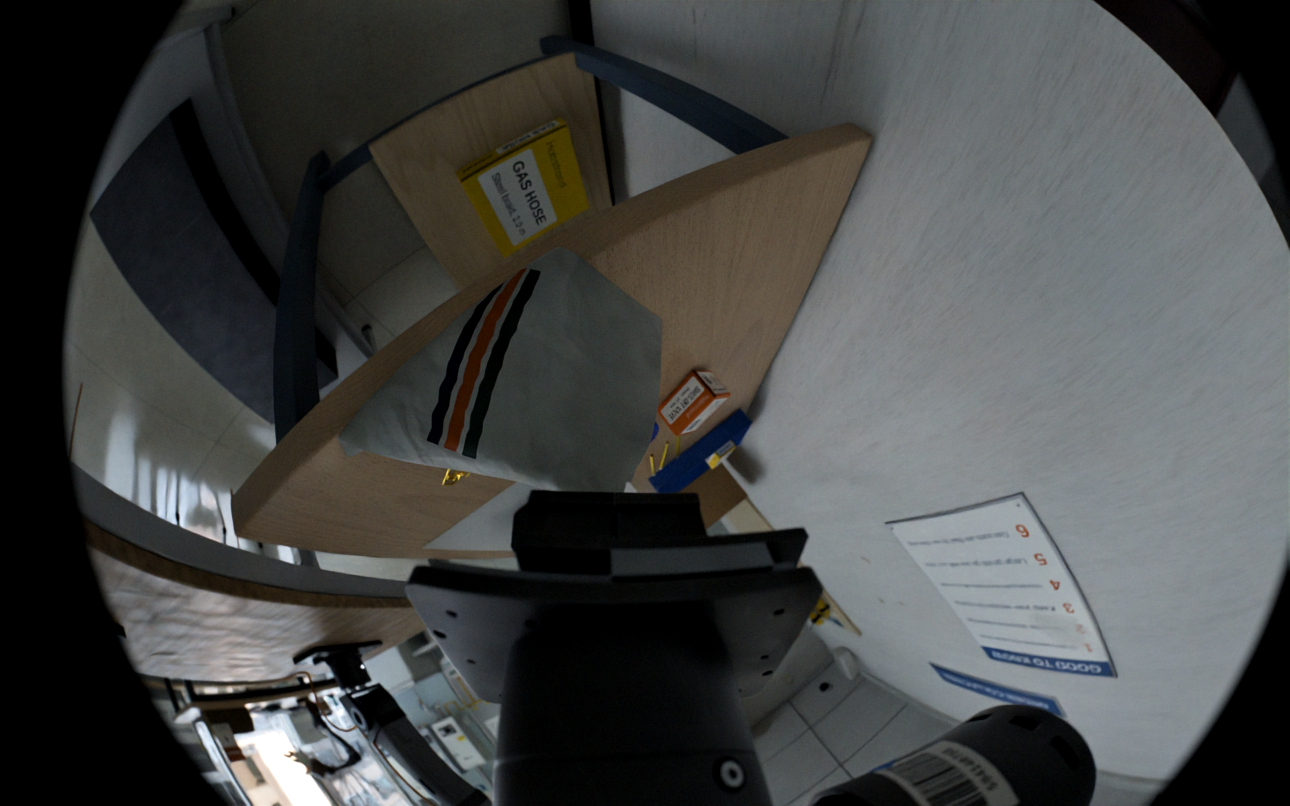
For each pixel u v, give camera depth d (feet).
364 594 0.951
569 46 1.728
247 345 1.245
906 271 1.335
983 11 0.468
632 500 0.338
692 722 0.166
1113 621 0.772
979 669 2.165
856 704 5.772
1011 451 1.247
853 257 1.543
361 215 2.008
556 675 0.183
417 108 1.751
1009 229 0.854
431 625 0.212
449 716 6.635
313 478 0.537
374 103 1.478
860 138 1.006
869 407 2.039
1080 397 0.848
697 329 1.347
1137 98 0.247
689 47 1.447
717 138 1.337
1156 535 0.564
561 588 0.227
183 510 1.288
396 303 2.834
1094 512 0.884
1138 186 0.386
